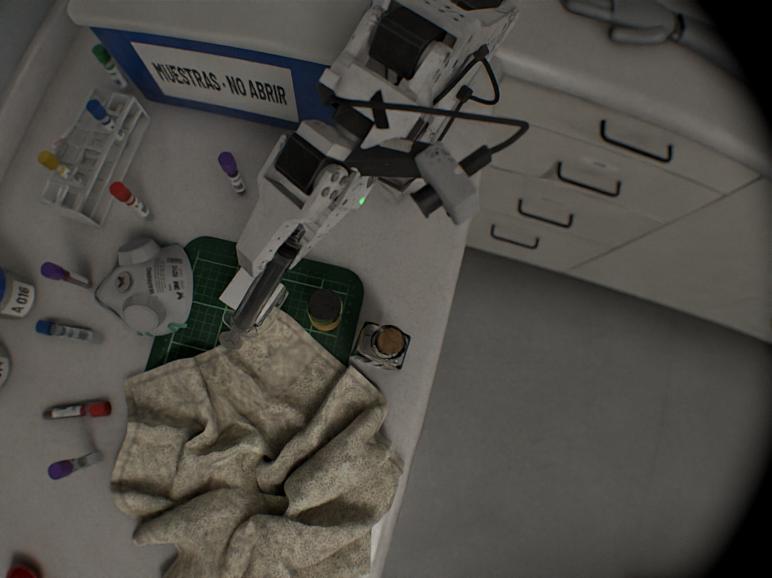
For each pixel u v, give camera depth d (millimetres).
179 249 462
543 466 1276
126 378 455
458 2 293
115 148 504
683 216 791
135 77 463
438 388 1326
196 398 407
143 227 488
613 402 1309
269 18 351
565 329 1357
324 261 478
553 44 533
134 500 399
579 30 539
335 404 425
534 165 804
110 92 466
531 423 1302
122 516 427
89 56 537
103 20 358
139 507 402
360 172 251
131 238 486
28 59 481
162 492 426
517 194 929
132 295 416
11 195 499
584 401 1312
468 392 1323
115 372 456
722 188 658
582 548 1224
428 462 1284
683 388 1313
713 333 1346
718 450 1268
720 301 1095
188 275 443
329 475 380
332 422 422
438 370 1337
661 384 1317
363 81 224
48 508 428
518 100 648
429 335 461
